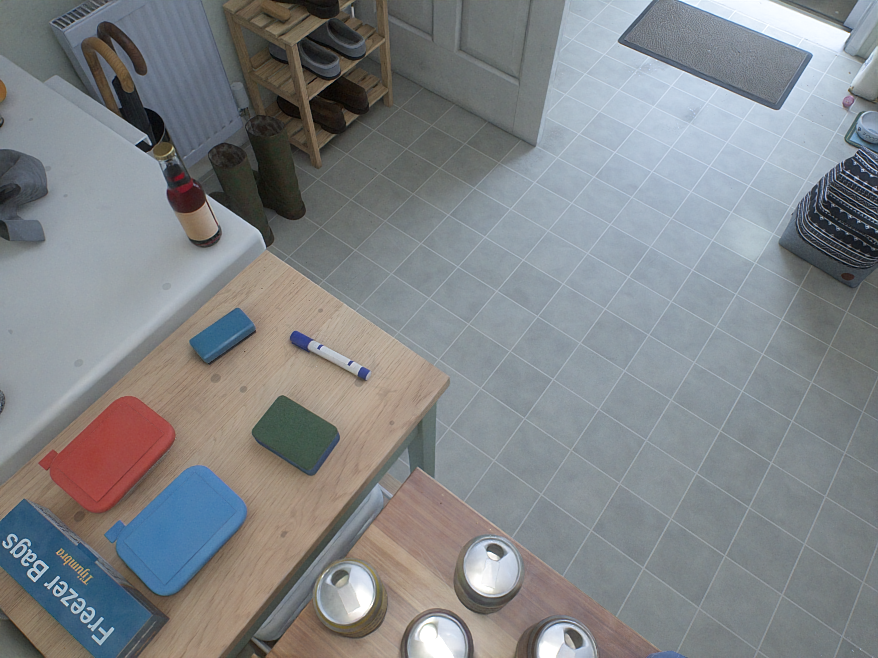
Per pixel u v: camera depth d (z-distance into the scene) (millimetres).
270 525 758
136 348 890
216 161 1774
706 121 2339
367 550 698
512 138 2275
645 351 1850
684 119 2342
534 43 1928
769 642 1472
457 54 2162
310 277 1956
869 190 1716
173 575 679
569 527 1593
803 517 1618
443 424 1724
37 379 847
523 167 2205
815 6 2708
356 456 803
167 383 848
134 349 887
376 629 659
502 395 1771
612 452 1694
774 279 1988
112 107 1379
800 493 1649
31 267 937
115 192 1012
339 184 2149
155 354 869
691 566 1552
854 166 1739
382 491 1315
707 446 1708
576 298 1937
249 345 879
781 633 1482
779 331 1893
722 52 2530
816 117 2361
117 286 923
